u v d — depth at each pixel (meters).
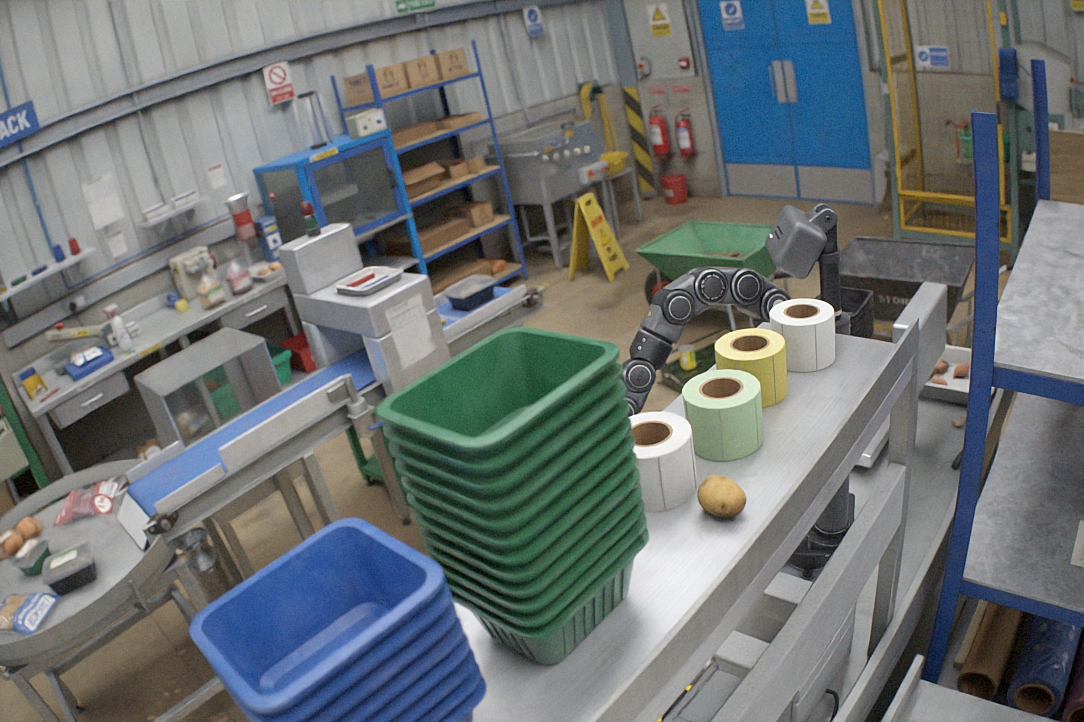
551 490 0.467
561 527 0.478
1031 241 1.213
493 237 6.142
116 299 3.983
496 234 6.160
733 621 0.563
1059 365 0.829
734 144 6.533
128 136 3.864
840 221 5.652
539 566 0.470
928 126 5.086
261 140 4.571
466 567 0.505
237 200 4.101
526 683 0.531
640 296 5.009
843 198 6.032
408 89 4.753
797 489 0.606
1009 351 0.892
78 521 2.245
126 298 4.031
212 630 0.415
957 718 0.983
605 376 0.494
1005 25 3.466
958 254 3.293
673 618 0.560
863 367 0.830
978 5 4.335
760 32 5.762
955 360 1.802
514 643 0.541
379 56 5.051
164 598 2.655
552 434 0.466
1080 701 1.023
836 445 0.661
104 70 3.632
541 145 5.381
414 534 3.146
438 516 0.491
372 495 3.486
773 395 0.796
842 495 1.067
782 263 0.887
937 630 1.136
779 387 0.797
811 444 0.721
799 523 0.627
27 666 1.670
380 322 2.359
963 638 1.378
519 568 0.472
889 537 0.904
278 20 4.401
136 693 2.479
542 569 0.472
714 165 6.709
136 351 3.531
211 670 2.562
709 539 0.633
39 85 3.349
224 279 4.447
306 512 3.463
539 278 5.755
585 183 5.726
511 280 5.850
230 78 4.268
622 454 0.513
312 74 4.726
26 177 3.437
